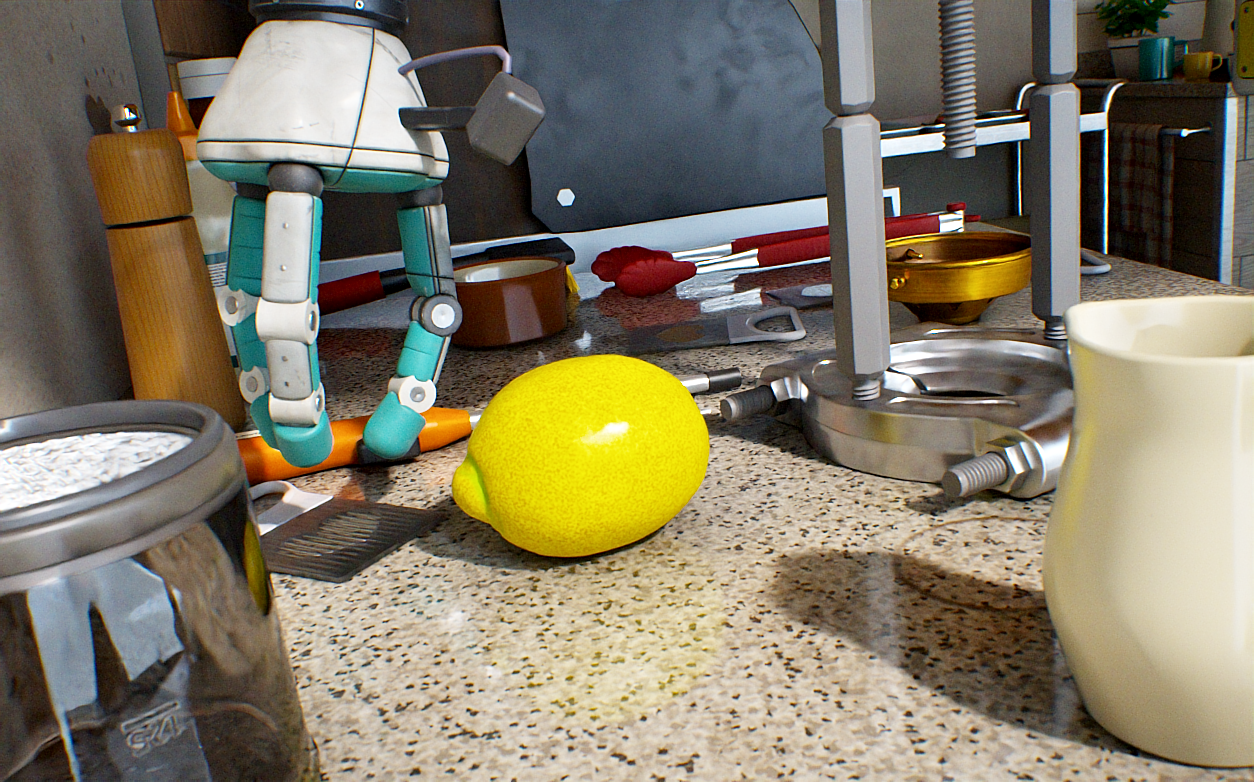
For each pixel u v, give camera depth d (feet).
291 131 1.344
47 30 2.393
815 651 1.131
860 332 1.543
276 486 1.747
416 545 1.502
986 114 8.861
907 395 1.585
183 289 2.003
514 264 2.739
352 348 2.700
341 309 3.046
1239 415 0.802
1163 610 0.842
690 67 3.363
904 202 10.220
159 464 0.829
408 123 1.400
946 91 1.581
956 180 10.251
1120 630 0.867
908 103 10.002
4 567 0.754
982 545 1.322
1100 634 0.884
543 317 2.537
